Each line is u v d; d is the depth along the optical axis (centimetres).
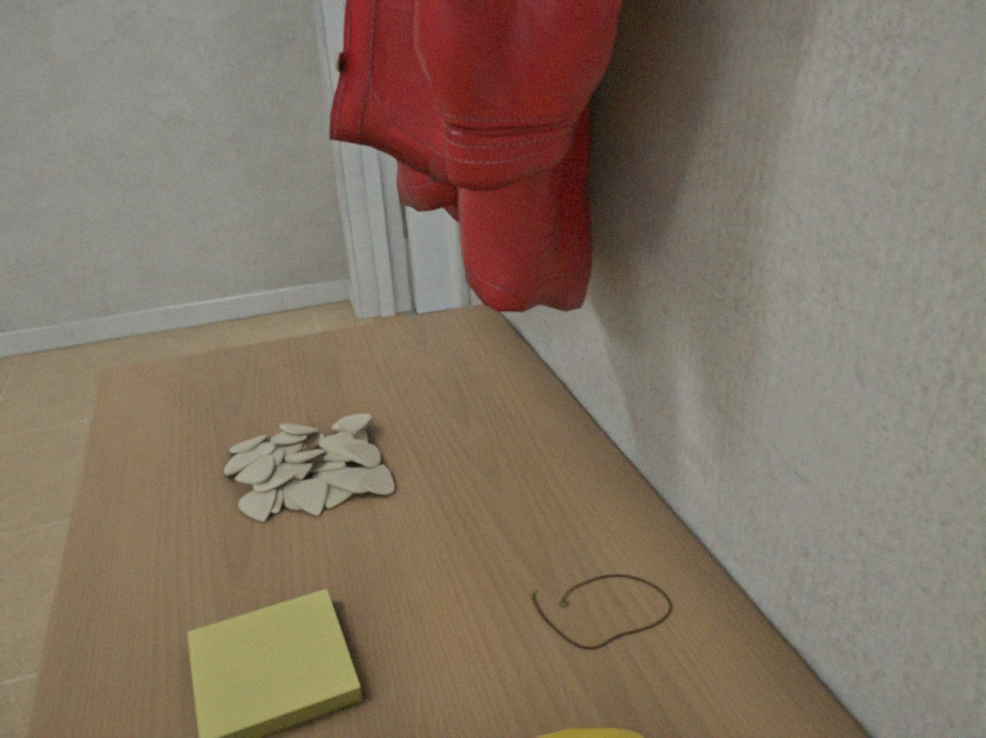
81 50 165.3
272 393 68.9
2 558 122.8
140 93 172.1
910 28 28.4
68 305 186.0
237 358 75.2
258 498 54.7
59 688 42.0
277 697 39.6
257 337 189.0
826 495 37.9
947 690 32.8
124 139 174.9
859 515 35.9
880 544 35.0
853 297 33.7
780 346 39.1
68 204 176.9
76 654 44.0
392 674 41.8
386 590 47.3
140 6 165.3
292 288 200.2
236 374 72.3
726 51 38.8
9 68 162.8
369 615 45.6
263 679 40.6
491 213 44.7
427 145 57.7
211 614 46.2
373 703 40.3
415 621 45.0
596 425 62.2
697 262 44.9
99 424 65.6
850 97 31.7
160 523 53.8
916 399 31.4
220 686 40.4
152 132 176.0
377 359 73.7
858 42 30.8
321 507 54.1
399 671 42.0
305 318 197.5
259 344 77.6
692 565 48.0
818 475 38.2
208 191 184.9
